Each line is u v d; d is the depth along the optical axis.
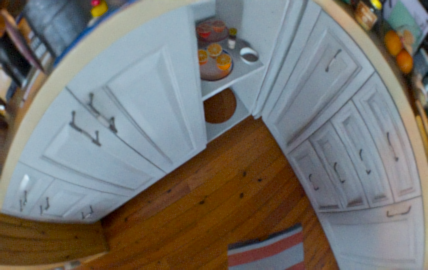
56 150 0.215
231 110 0.989
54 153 0.213
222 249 0.794
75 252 0.416
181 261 0.757
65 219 0.420
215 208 0.886
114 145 0.382
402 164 0.175
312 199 0.782
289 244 0.784
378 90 0.229
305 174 0.780
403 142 0.165
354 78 0.305
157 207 0.874
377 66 0.195
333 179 0.559
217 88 0.573
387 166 0.244
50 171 0.222
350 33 0.237
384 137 0.249
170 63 0.316
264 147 1.030
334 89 0.412
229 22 0.694
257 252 0.778
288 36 0.482
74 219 0.488
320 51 0.398
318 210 0.747
